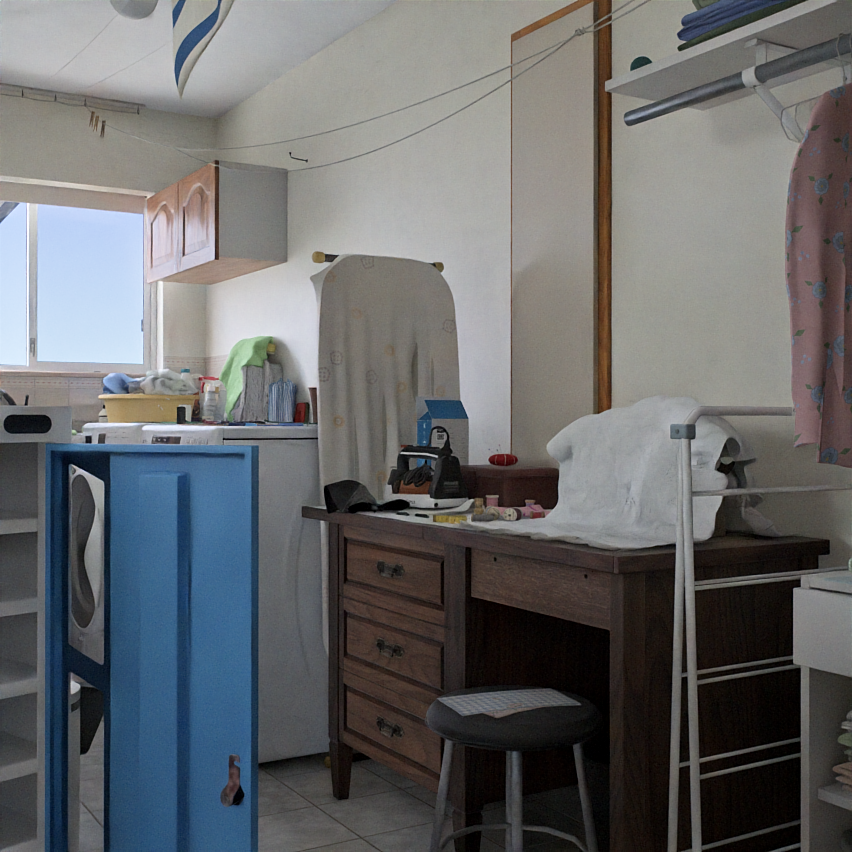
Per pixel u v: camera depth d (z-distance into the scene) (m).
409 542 2.543
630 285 2.819
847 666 1.777
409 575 2.544
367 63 4.040
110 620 1.498
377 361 3.234
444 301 3.364
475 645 2.352
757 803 2.091
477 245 3.419
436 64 3.628
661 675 1.967
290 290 4.620
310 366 4.451
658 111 2.334
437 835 2.080
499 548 2.196
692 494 1.841
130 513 1.486
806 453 2.345
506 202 3.287
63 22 4.069
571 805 2.832
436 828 2.080
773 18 2.040
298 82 4.556
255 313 4.944
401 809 2.802
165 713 1.447
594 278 2.892
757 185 2.461
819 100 1.715
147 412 4.793
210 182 4.523
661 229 2.723
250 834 1.397
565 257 2.990
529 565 2.168
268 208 4.600
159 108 5.190
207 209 4.561
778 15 2.030
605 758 2.476
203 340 5.481
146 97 5.013
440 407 3.134
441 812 2.081
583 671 2.515
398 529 2.543
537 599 2.145
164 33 4.184
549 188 3.051
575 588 2.046
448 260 3.563
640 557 1.918
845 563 2.260
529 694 2.127
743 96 2.485
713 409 1.868
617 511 2.286
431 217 3.653
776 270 2.415
